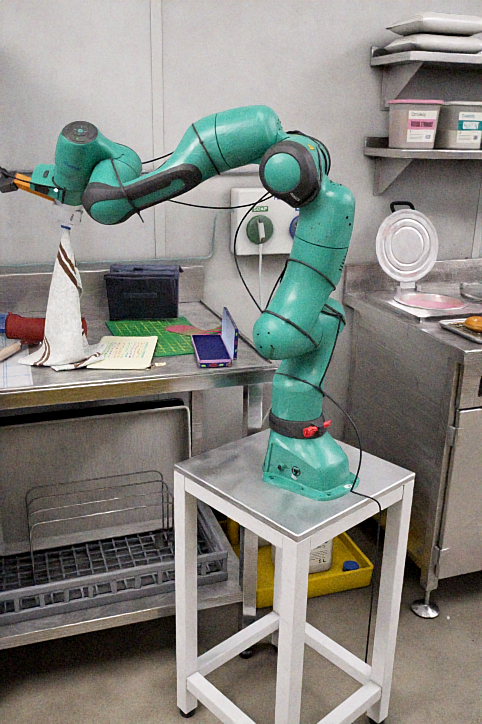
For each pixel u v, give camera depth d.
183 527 1.591
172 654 1.998
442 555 2.091
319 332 1.406
